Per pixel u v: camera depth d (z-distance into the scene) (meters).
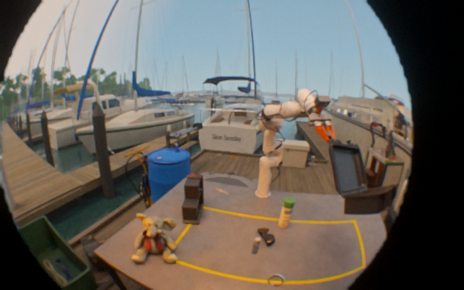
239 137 6.325
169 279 0.610
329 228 0.831
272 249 0.778
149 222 0.773
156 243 0.748
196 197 1.110
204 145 6.876
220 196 1.357
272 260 0.700
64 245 0.868
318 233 0.818
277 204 1.200
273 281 0.565
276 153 1.271
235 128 6.315
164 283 0.583
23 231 0.631
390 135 1.510
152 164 1.988
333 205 1.059
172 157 2.038
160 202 1.258
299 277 0.545
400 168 1.565
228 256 0.764
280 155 1.276
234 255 0.768
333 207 1.035
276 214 1.084
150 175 2.050
